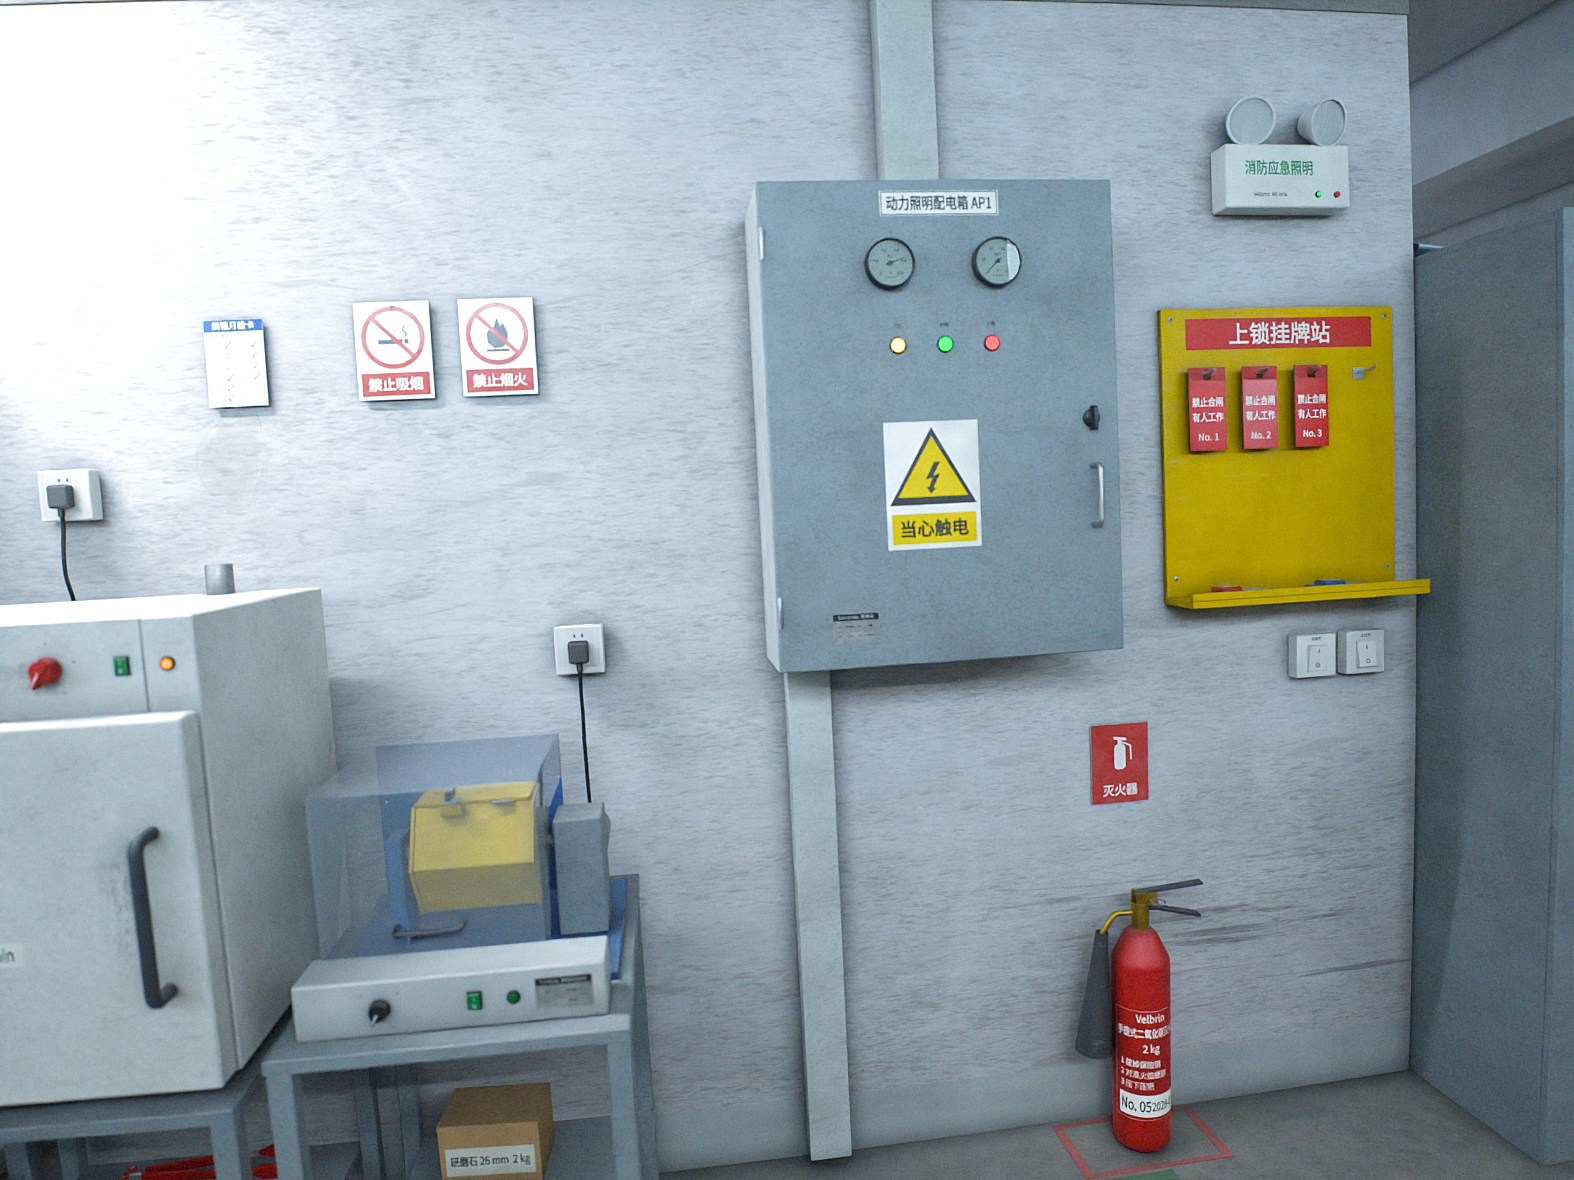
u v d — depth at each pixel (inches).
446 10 67.67
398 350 68.62
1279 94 75.33
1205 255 75.53
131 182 66.01
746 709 73.78
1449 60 182.12
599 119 69.45
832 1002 74.20
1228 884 79.61
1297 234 76.32
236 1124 48.40
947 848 76.47
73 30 64.82
